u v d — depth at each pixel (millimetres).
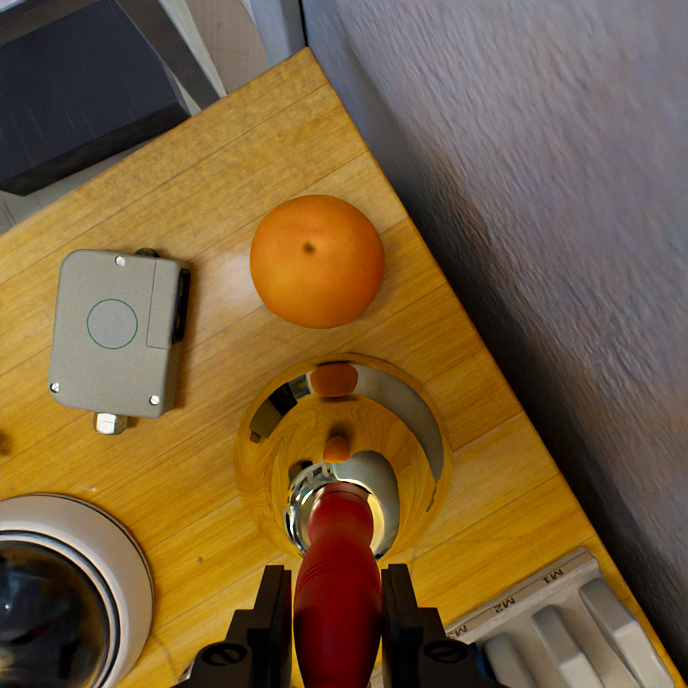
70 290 330
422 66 259
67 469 364
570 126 172
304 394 339
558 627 342
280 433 328
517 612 353
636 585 481
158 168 351
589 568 352
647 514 330
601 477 383
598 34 137
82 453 363
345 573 192
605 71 142
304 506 269
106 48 933
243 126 350
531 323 331
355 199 354
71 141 943
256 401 354
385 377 347
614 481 357
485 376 363
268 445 333
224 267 356
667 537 319
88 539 337
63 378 333
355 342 360
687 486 248
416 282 358
